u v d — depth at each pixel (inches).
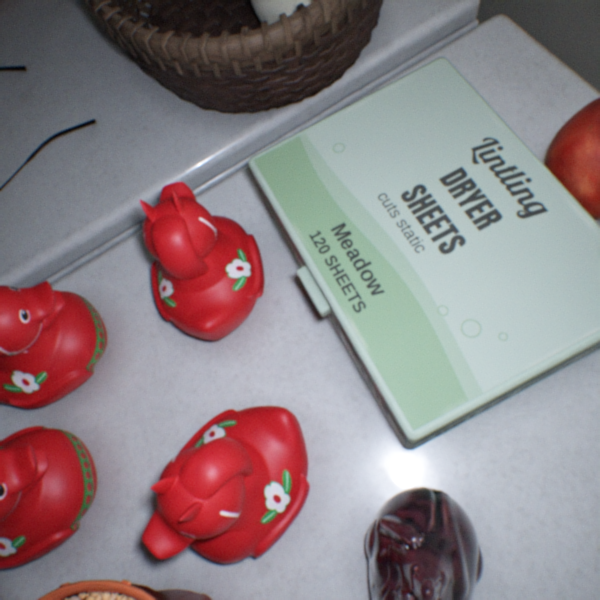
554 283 9.44
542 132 13.52
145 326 13.53
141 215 15.58
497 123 10.89
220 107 14.71
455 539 8.76
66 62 17.84
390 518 9.25
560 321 9.17
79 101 17.03
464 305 9.59
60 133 15.44
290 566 10.84
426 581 7.82
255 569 10.94
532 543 10.21
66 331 12.05
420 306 9.73
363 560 10.63
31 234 15.34
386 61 15.74
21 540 10.64
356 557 10.68
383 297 9.93
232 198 14.52
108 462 12.37
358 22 13.52
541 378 10.52
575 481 10.47
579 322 9.10
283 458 10.21
